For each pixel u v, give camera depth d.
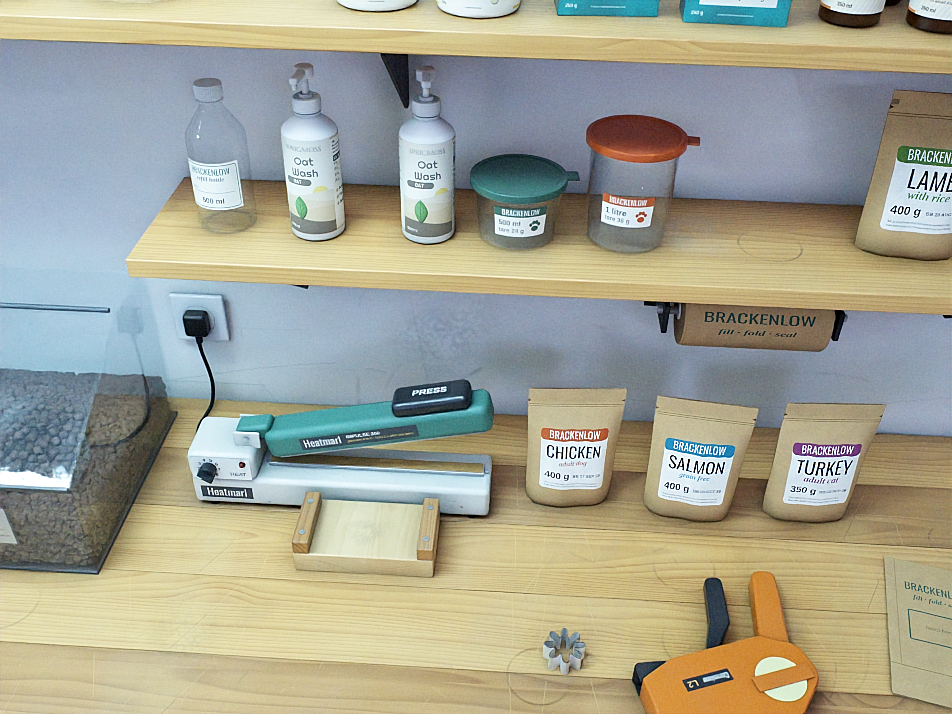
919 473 1.443
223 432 1.335
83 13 0.966
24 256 1.414
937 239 1.136
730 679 1.095
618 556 1.296
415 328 1.452
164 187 1.330
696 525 1.346
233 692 1.114
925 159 1.091
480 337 1.455
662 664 1.116
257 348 1.494
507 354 1.472
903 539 1.331
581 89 1.210
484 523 1.342
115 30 0.961
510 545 1.309
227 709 1.096
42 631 1.179
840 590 1.255
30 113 1.274
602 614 1.216
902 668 1.152
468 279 1.116
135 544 1.298
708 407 1.254
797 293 1.101
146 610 1.208
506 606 1.224
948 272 1.138
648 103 1.216
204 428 1.341
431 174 1.110
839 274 1.130
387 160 1.285
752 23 0.971
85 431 1.345
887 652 1.177
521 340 1.454
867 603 1.238
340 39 0.953
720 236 1.201
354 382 1.524
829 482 1.303
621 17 0.988
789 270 1.135
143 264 1.130
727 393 1.493
